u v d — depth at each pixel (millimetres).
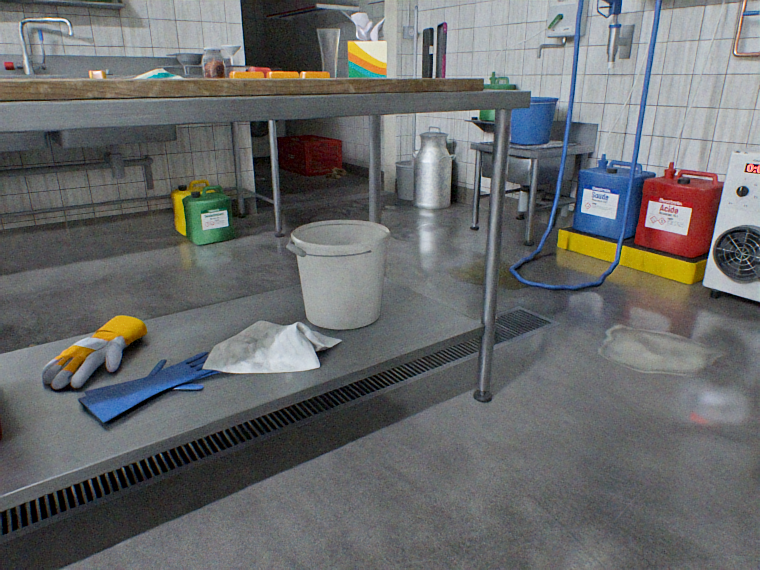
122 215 3266
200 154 3433
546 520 1161
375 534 1126
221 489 1249
